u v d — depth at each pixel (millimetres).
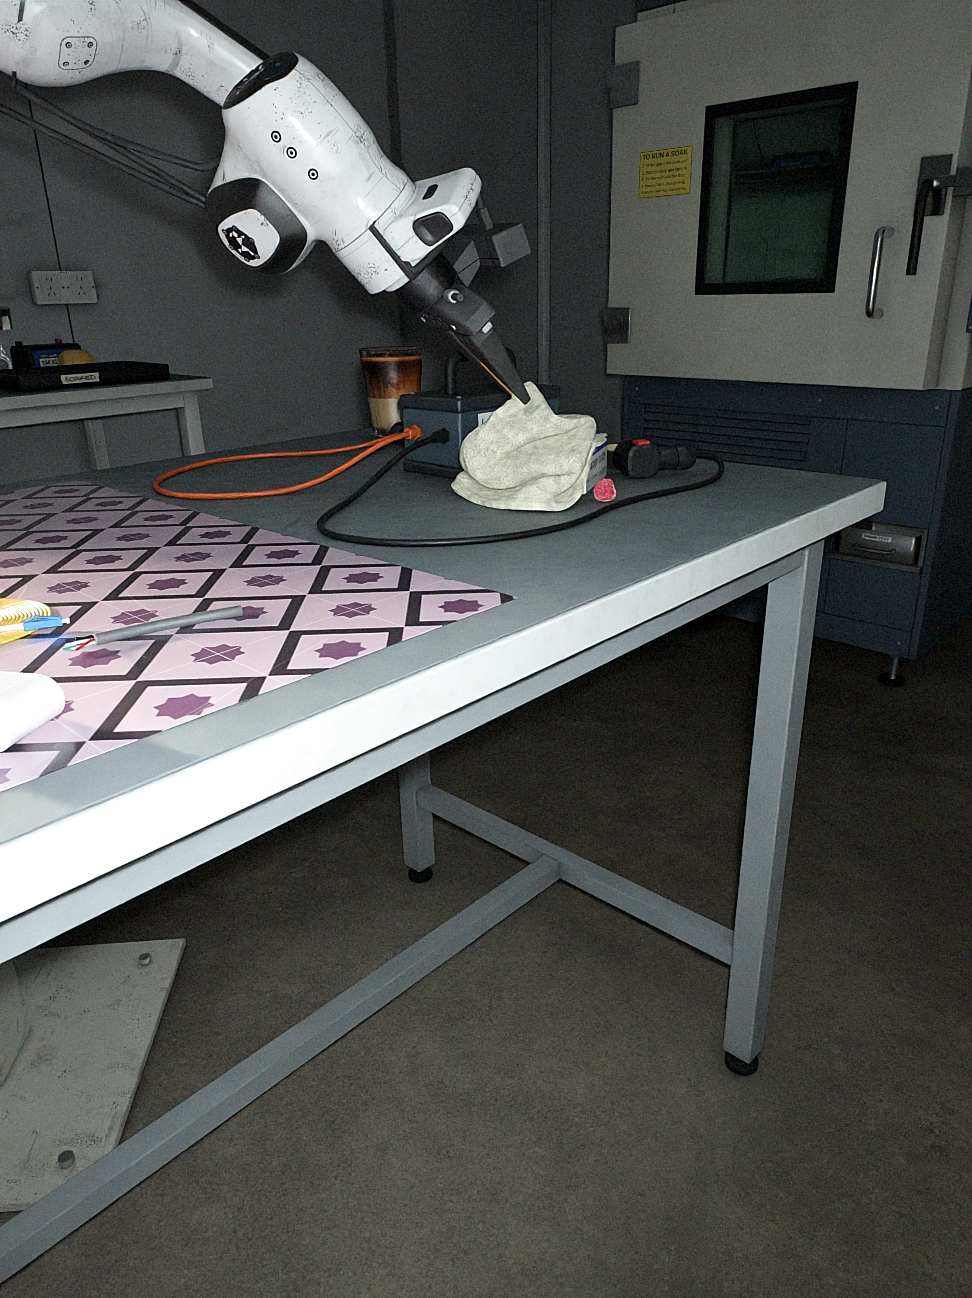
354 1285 949
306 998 1336
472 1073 1202
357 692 460
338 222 734
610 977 1362
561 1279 950
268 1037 1268
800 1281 942
